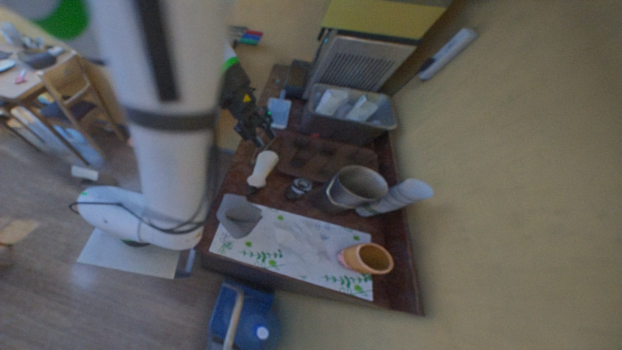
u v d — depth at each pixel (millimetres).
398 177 544
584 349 220
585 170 264
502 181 342
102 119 1933
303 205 556
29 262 1255
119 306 1139
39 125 1953
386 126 599
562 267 253
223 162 1757
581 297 233
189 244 355
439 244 402
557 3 360
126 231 344
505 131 365
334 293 451
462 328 323
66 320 1096
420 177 501
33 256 1276
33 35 1292
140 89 123
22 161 1700
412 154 552
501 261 308
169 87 121
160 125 144
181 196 225
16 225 1386
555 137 301
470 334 311
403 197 419
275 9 827
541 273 267
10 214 1430
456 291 348
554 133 304
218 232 505
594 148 263
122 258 534
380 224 531
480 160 386
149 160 184
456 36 527
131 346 1042
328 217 538
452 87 508
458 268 357
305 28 855
